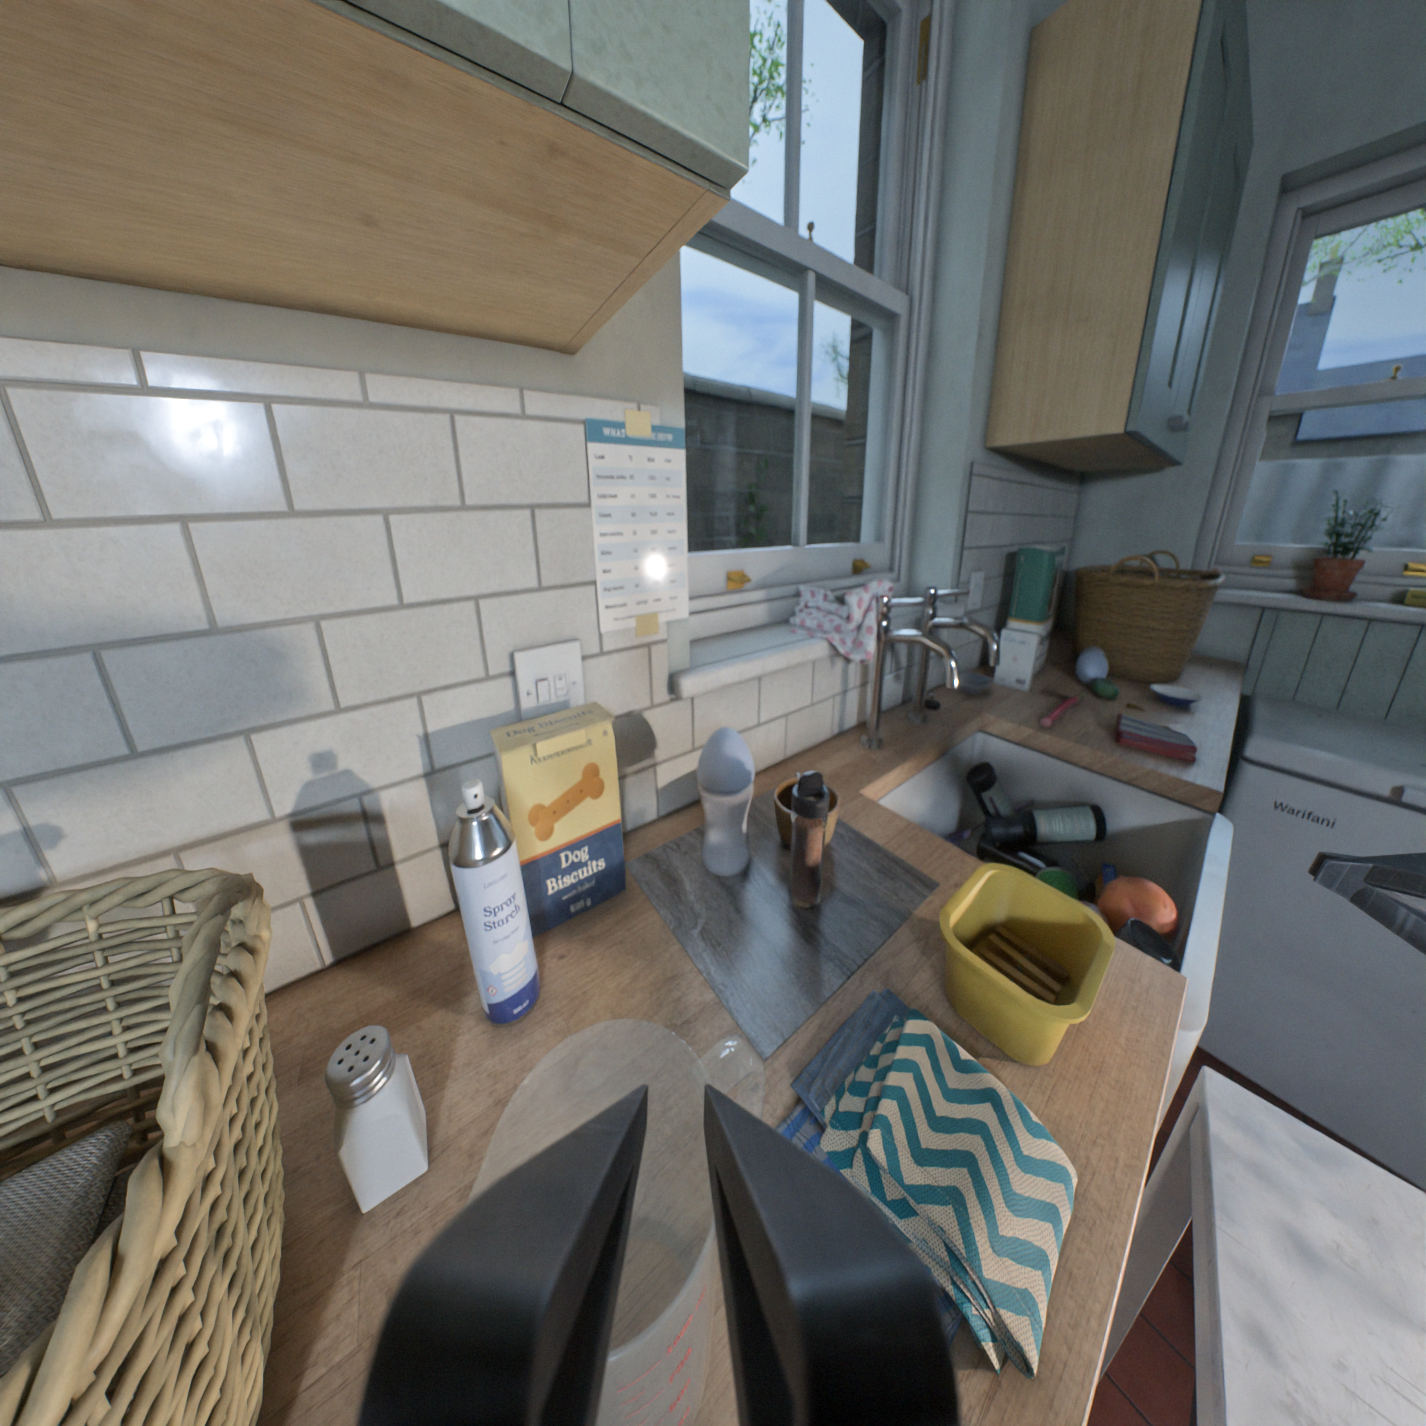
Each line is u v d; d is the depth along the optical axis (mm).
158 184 212
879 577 1196
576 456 515
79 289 281
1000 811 957
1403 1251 296
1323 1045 1033
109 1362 120
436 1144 327
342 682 421
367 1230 282
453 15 155
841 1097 333
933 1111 317
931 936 494
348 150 206
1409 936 170
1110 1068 360
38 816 313
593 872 535
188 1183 143
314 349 364
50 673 304
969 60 915
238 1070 203
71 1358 105
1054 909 436
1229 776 1240
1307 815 1008
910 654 1098
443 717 486
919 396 1126
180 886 266
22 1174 212
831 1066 362
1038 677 1298
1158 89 766
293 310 350
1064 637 1743
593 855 530
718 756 551
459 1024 412
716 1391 226
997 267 1006
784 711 843
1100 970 357
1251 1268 298
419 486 428
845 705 965
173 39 150
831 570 1095
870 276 969
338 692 421
